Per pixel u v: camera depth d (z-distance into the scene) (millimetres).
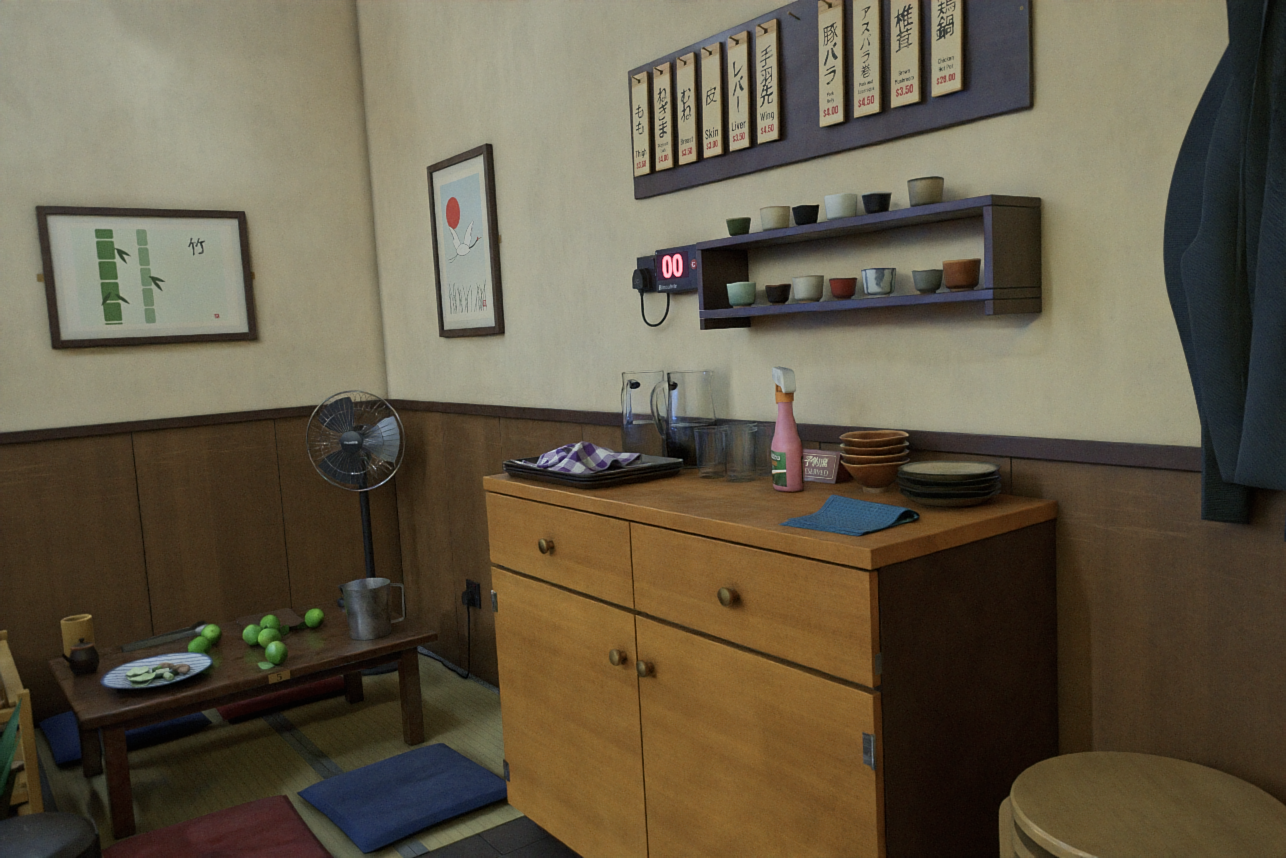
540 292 2801
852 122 1822
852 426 1908
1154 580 1474
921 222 1696
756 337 2108
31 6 3037
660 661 1740
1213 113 1338
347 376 3684
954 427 1730
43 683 3152
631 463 2132
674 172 2247
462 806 2386
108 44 3165
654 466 2014
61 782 2729
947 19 1625
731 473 2060
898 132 1742
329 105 3592
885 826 1380
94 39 3141
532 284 2832
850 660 1373
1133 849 1153
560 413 2760
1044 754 1606
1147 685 1500
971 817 1495
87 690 2481
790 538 1440
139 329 3250
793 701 1475
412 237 3452
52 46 3075
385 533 3805
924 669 1408
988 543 1484
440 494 3492
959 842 1480
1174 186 1389
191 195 3334
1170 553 1451
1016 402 1627
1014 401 1630
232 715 3087
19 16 3020
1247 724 1390
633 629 1798
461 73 3039
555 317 2751
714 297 2051
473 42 2958
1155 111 1402
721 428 2214
